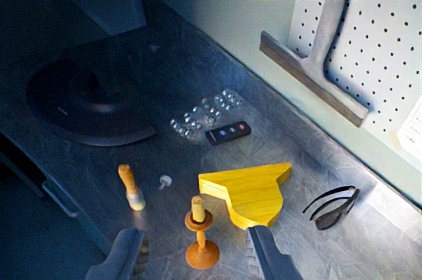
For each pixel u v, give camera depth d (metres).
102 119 0.716
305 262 0.675
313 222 0.726
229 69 0.834
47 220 1.451
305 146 0.813
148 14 0.973
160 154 0.731
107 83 0.798
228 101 0.851
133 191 0.610
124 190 0.671
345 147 0.759
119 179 0.681
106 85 0.794
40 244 1.397
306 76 0.619
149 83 0.826
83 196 0.647
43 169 0.658
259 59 0.779
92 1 1.056
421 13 0.469
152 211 0.661
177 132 0.770
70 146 0.694
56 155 0.678
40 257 1.372
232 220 0.681
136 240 0.143
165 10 0.867
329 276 0.671
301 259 0.677
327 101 0.619
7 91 0.729
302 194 0.757
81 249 1.421
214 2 0.766
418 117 0.562
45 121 0.695
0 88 0.729
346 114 0.607
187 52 0.910
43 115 0.698
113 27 1.066
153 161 0.718
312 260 0.681
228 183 0.671
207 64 0.883
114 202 0.654
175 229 0.653
